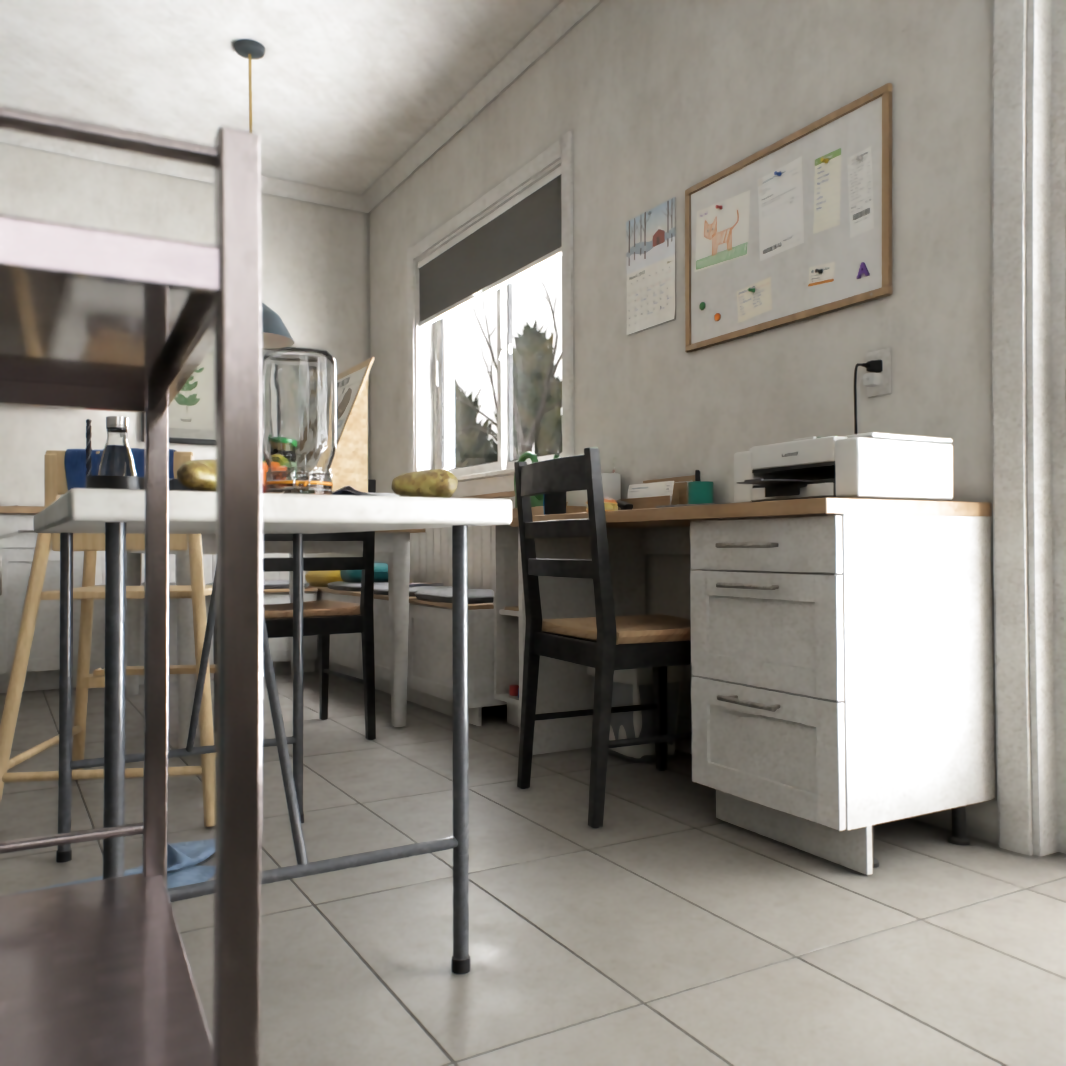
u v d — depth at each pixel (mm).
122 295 695
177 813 2349
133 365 960
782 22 2658
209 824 2215
